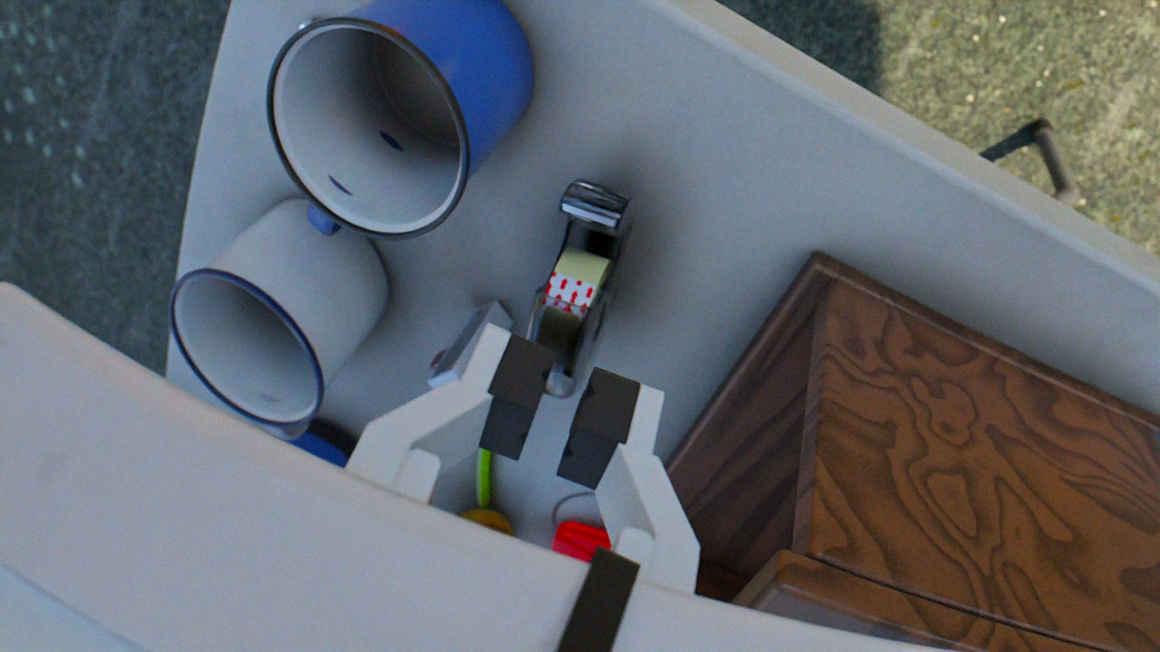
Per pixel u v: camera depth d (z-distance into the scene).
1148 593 0.294
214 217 0.370
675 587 0.120
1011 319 0.406
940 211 0.384
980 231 0.389
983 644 0.232
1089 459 0.359
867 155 0.373
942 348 0.374
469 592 0.095
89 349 0.086
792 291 0.381
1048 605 0.262
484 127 0.300
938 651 0.126
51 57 1.060
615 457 0.140
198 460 0.086
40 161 1.122
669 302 0.394
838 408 0.298
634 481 0.134
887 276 0.394
